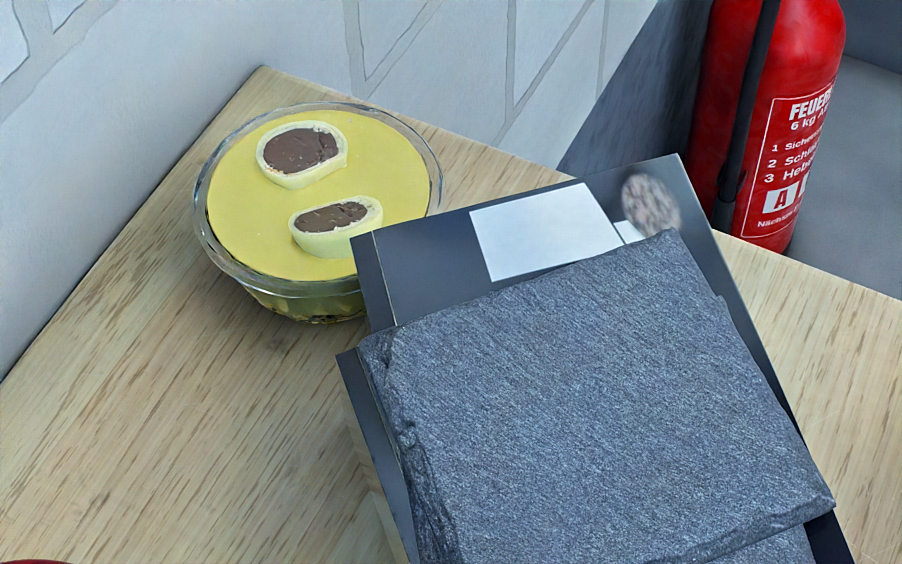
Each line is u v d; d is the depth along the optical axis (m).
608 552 0.328
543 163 1.103
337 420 0.472
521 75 0.959
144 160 0.530
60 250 0.496
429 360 0.366
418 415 0.355
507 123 0.970
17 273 0.474
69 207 0.491
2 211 0.452
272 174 0.480
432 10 0.757
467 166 0.545
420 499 0.344
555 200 0.411
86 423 0.470
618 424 0.350
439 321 0.373
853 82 1.850
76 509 0.449
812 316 0.498
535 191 0.414
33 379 0.482
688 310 0.370
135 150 0.521
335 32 0.651
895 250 1.662
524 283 0.381
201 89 0.552
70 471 0.458
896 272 1.640
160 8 0.500
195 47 0.535
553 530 0.332
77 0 0.448
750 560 0.329
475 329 0.371
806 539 0.332
